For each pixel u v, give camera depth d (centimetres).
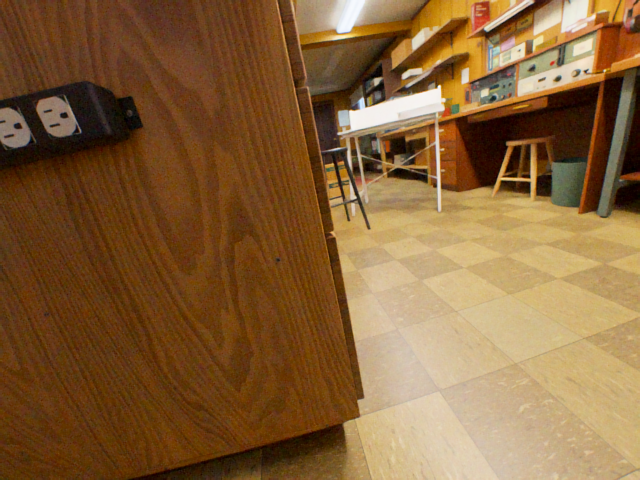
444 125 215.2
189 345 32.7
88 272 27.4
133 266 28.0
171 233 27.5
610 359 51.1
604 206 113.1
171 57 22.2
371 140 493.3
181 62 22.4
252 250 29.7
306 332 35.1
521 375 52.8
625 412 41.4
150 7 20.7
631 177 106.7
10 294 26.7
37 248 25.6
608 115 107.6
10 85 20.7
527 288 79.9
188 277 29.6
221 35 22.3
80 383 32.1
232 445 40.8
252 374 36.1
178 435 38.1
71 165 23.6
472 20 204.0
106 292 28.5
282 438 42.2
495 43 205.7
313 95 613.8
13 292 26.7
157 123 23.8
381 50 402.5
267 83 24.2
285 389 38.2
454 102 276.4
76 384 32.0
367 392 57.5
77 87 19.0
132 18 20.7
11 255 25.4
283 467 45.6
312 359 37.0
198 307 31.1
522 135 198.9
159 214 26.6
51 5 19.4
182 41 21.9
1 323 27.6
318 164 29.3
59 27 20.0
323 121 641.1
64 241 25.9
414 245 132.3
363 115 223.8
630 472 34.1
